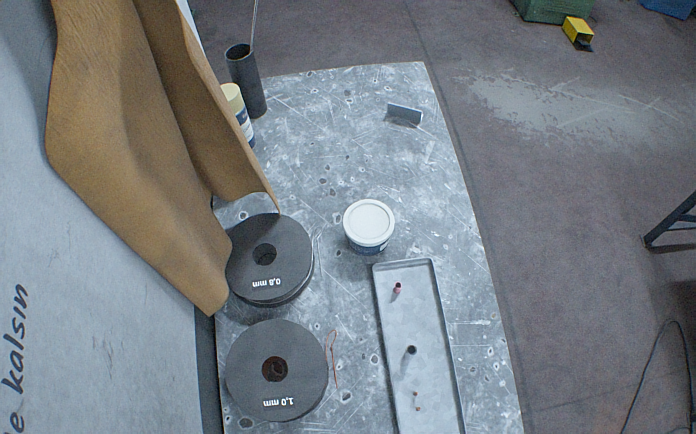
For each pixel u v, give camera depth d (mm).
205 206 760
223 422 851
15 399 275
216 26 2465
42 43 302
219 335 904
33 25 276
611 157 2138
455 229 979
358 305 925
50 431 317
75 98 336
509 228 1984
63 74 308
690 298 1890
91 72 347
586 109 2246
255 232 914
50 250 357
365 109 1084
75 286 403
